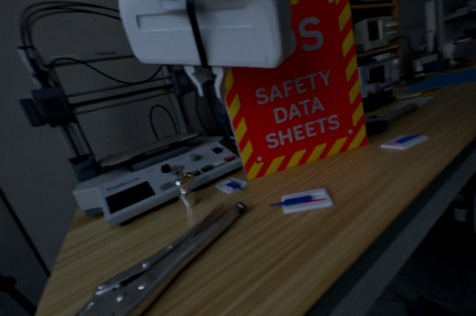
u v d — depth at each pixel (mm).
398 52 1294
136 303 187
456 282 863
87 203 455
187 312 182
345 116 426
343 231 223
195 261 242
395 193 260
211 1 193
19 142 753
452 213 948
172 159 513
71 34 807
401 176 293
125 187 436
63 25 794
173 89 759
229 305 177
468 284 843
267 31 192
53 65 606
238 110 403
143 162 489
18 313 1096
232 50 221
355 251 195
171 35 241
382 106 767
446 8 2657
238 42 213
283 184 373
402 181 281
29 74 755
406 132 450
